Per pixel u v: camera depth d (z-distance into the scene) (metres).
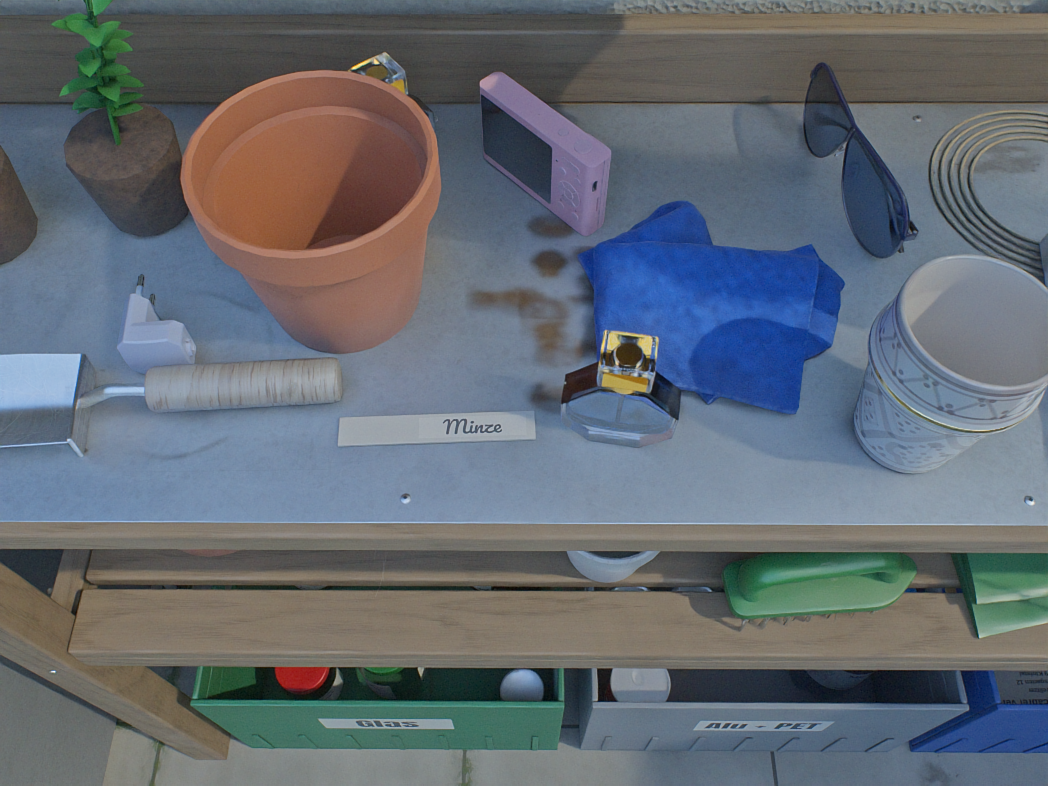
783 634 0.784
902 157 0.625
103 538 0.495
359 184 0.554
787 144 0.632
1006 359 0.469
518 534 0.491
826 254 0.583
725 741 1.147
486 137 0.606
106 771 1.200
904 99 0.648
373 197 0.558
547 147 0.558
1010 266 0.440
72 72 0.633
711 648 0.778
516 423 0.520
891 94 0.645
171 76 0.635
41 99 0.654
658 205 0.605
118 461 0.513
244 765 1.203
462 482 0.505
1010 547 0.497
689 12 0.628
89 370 0.530
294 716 1.034
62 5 0.627
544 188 0.590
